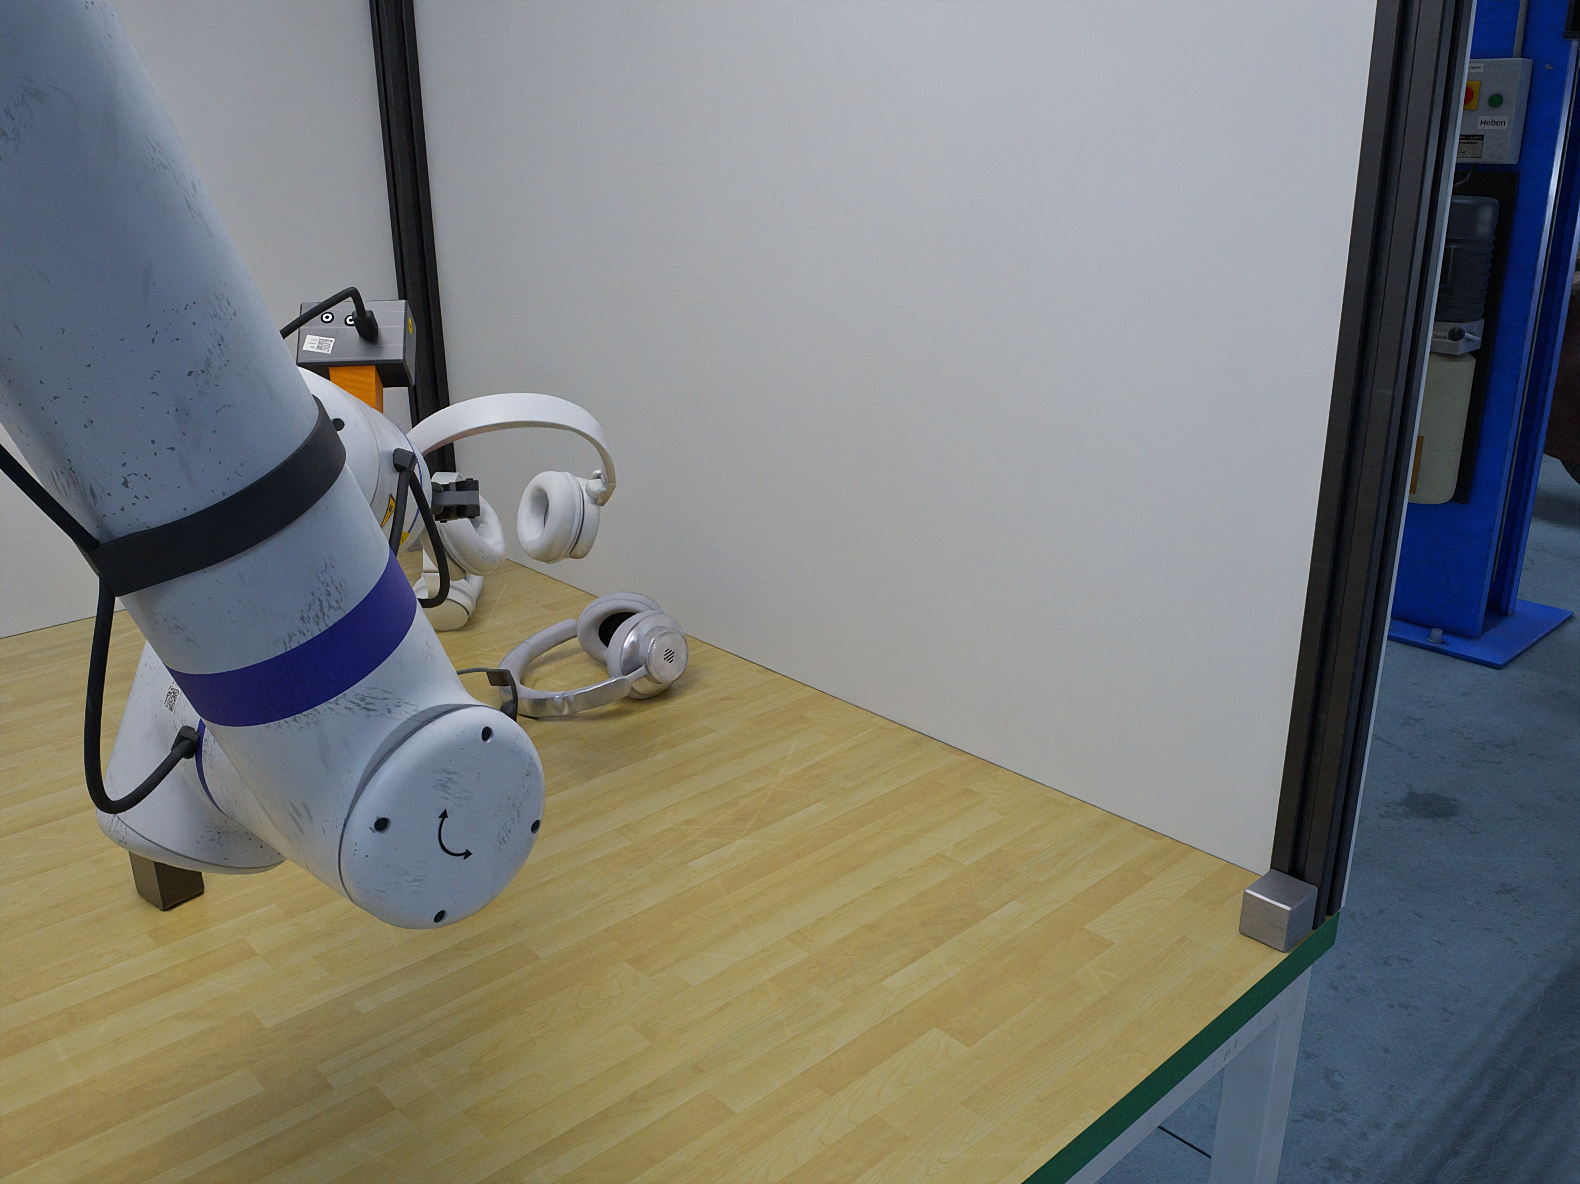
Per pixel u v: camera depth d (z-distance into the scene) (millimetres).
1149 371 937
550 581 1626
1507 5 3018
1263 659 923
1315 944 904
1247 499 903
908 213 1069
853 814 1063
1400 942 2176
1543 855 2430
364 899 519
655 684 1270
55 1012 822
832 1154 706
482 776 542
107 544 437
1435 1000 2026
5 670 1364
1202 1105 1816
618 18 1284
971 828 1039
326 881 539
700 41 1204
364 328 785
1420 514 3469
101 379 408
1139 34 879
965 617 1129
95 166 386
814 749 1176
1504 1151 1716
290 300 1590
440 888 538
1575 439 4420
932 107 1024
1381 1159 1710
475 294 1615
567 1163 700
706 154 1235
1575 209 3230
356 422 599
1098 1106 738
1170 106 875
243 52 1481
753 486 1301
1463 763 2793
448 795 531
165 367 416
